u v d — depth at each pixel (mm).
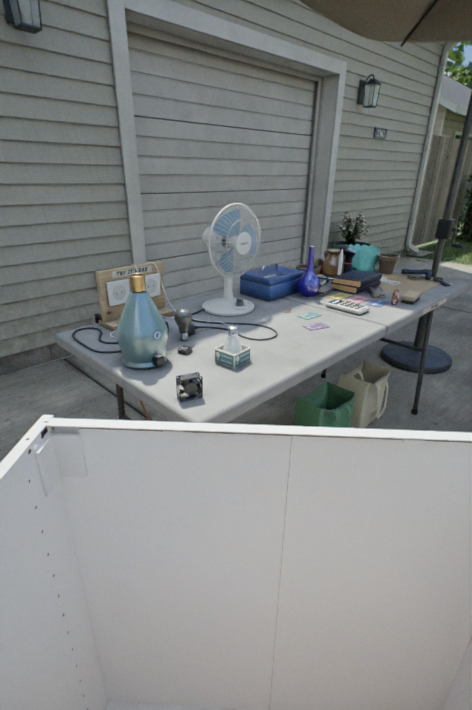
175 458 647
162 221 3402
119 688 933
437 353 2893
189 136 3340
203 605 797
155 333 1068
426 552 708
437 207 7508
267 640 834
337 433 609
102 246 2858
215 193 3710
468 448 613
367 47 4262
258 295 1733
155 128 3110
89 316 2945
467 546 698
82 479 674
